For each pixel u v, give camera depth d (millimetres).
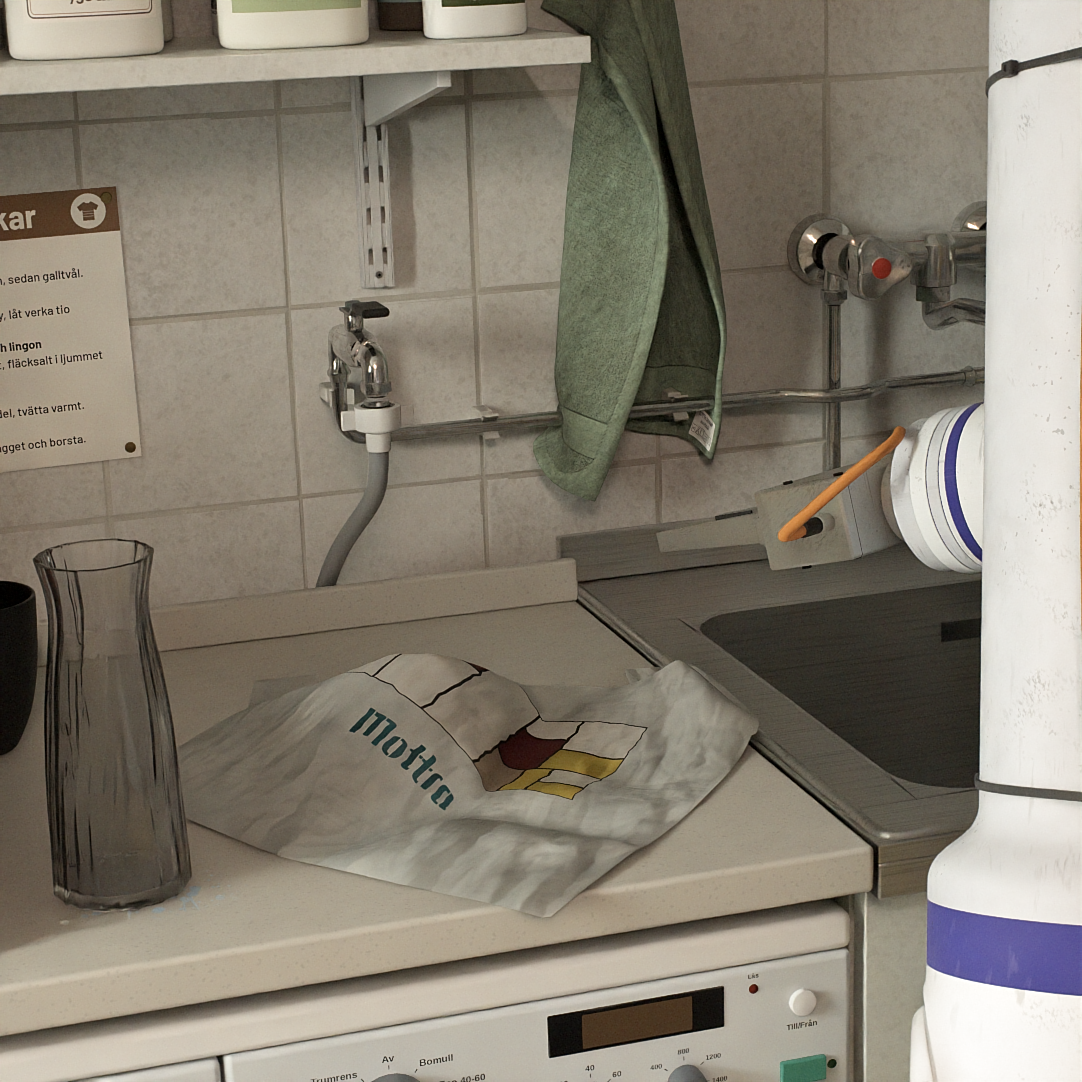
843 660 1952
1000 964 904
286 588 1941
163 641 1850
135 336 1854
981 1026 910
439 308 1924
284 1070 1379
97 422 1858
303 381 1904
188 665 1820
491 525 1983
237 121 1838
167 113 1820
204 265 1857
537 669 1785
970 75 2017
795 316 2022
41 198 1804
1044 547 920
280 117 1848
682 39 1932
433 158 1893
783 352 2026
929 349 2068
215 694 1752
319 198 1872
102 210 1820
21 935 1356
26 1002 1299
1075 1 920
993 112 960
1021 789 922
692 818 1493
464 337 1936
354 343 1839
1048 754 915
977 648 1988
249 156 1848
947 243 1959
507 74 1895
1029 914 895
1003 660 937
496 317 1940
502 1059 1421
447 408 1946
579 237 1905
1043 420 922
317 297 1891
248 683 1774
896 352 2059
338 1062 1388
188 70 1570
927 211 2036
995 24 960
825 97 1983
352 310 1765
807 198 1999
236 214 1855
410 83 1712
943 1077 913
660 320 1959
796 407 2042
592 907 1392
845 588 1962
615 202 1889
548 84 1907
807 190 1997
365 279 1885
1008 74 939
